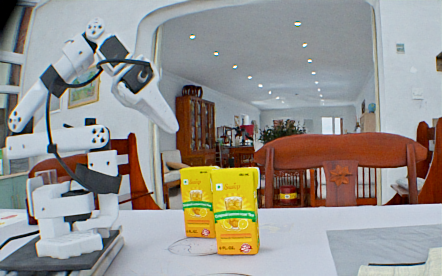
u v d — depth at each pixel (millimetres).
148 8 2275
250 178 402
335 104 15606
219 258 402
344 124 16783
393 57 2351
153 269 352
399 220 583
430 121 2416
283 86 9976
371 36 5181
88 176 287
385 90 2387
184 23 3849
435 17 2298
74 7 2233
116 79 290
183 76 7128
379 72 2604
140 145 2595
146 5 2270
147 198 2434
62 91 280
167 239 482
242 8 3674
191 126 7381
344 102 14875
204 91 9023
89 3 2237
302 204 3641
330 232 517
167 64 5819
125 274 329
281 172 3603
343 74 8477
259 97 12024
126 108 2402
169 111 340
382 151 919
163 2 2271
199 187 481
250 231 410
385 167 929
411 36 2325
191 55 5494
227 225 406
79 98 2375
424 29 2315
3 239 399
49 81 232
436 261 308
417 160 904
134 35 2310
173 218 635
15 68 2299
